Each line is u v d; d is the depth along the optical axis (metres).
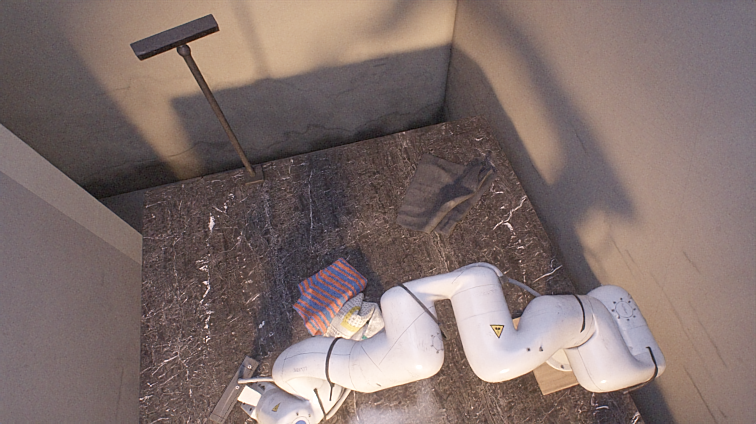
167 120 1.896
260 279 1.098
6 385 0.797
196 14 1.514
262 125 2.082
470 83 1.835
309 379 0.719
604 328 0.641
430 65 2.034
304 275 1.102
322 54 1.811
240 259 1.128
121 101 1.744
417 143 1.315
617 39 0.914
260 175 1.249
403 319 0.598
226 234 1.166
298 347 0.709
